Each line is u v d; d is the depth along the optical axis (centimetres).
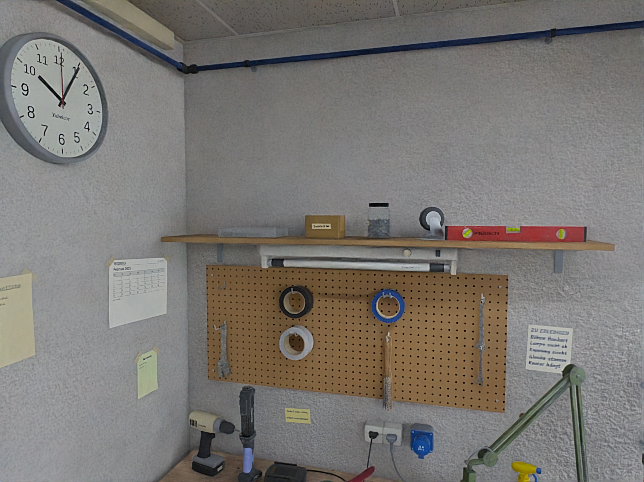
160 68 160.4
